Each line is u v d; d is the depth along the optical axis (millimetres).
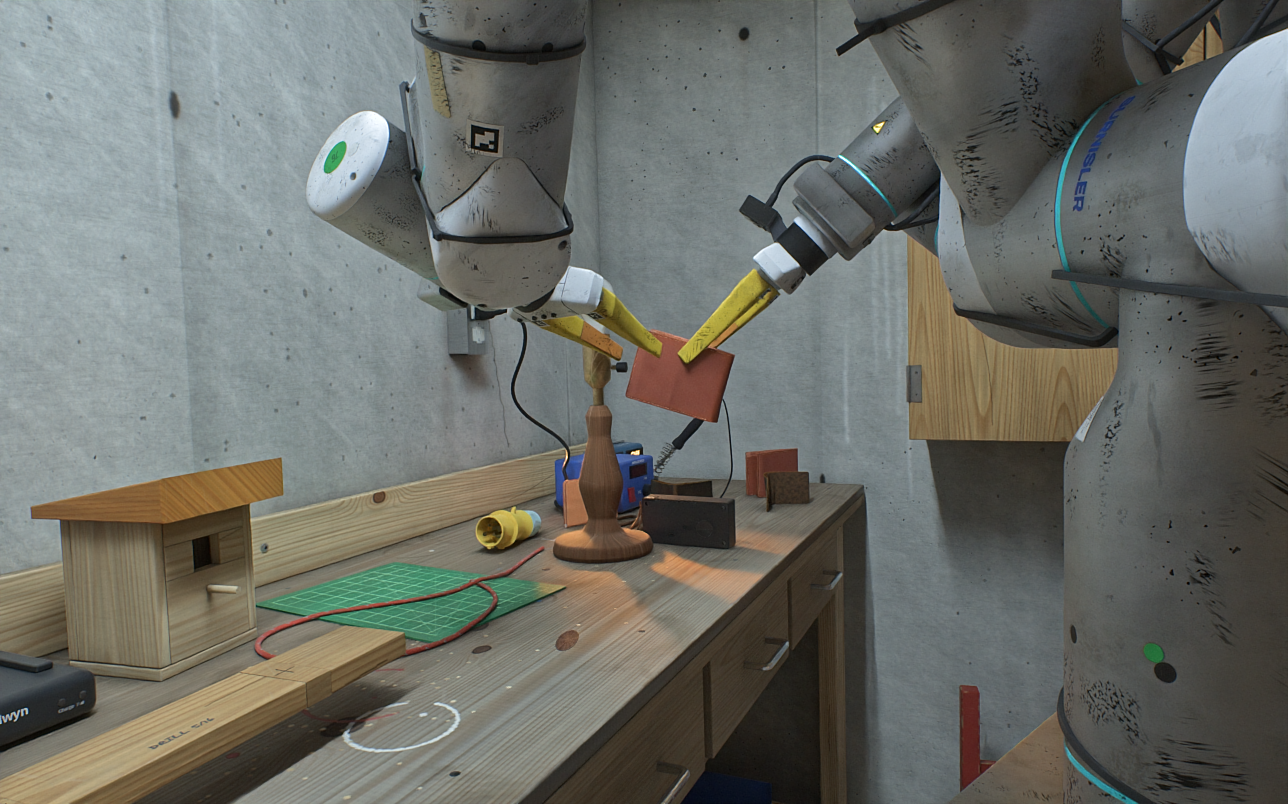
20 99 824
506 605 942
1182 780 318
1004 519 1646
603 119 1948
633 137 1920
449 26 462
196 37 1002
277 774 572
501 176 530
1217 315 299
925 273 1432
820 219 913
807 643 1829
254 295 1077
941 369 1431
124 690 730
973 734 1488
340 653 646
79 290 876
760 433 1841
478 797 534
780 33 1765
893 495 1732
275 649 825
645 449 1960
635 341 900
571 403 1844
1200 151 295
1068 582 371
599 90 1948
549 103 508
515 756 588
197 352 1002
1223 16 823
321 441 1180
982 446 1654
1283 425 293
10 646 796
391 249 694
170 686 737
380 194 649
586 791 685
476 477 1484
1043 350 1364
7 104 814
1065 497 375
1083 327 383
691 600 950
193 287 997
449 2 451
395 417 1321
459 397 1473
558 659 775
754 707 1890
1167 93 323
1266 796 303
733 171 1827
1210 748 311
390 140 650
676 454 1928
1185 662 315
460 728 636
